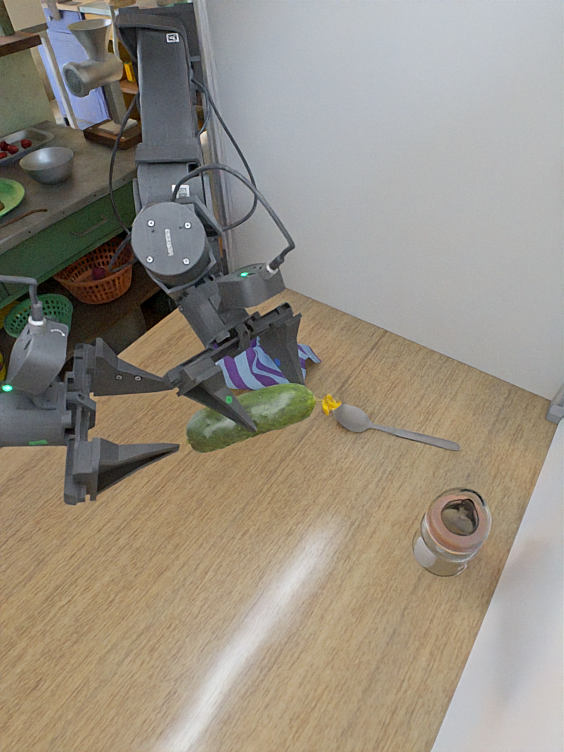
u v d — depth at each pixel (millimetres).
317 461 628
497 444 637
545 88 449
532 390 692
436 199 590
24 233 1175
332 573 530
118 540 562
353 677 461
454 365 736
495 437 645
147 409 694
